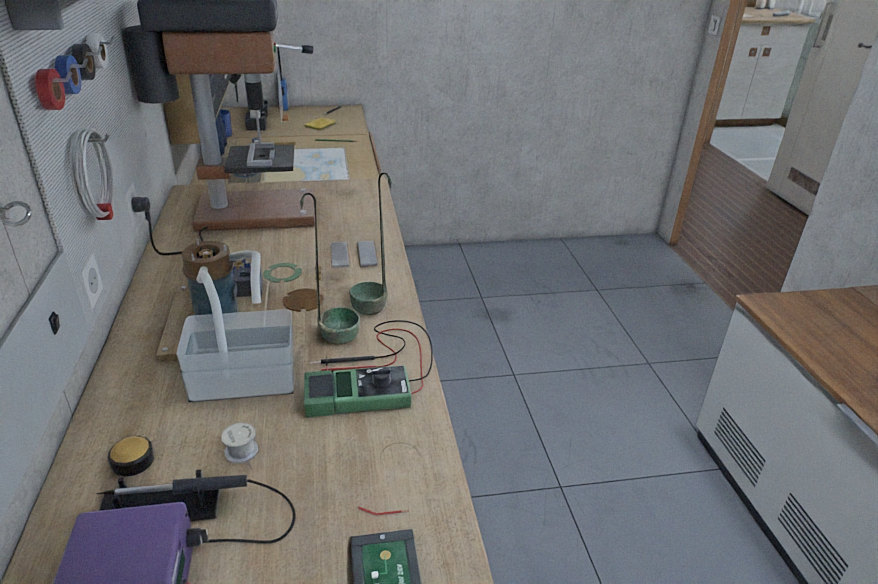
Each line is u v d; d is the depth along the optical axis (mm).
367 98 3094
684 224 3884
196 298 1316
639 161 3511
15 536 923
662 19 3123
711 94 3209
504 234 3616
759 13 5247
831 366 1745
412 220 3477
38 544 920
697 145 3347
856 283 2363
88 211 1198
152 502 972
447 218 3505
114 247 1393
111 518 860
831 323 1920
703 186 4392
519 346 2809
